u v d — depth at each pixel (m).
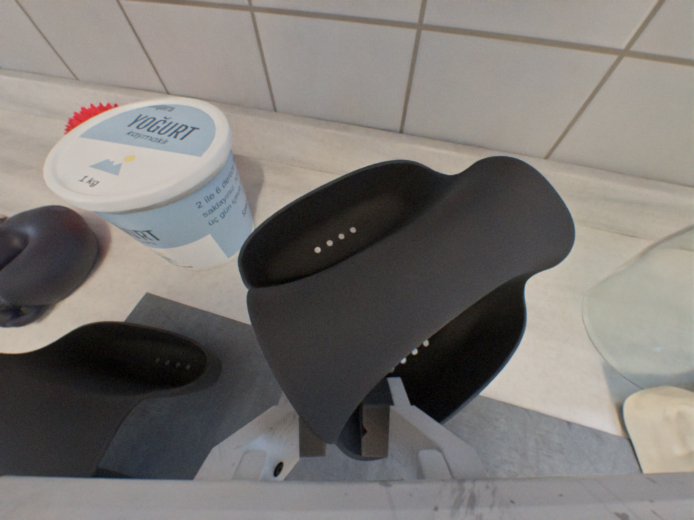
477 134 0.260
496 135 0.255
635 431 0.180
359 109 0.273
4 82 0.358
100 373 0.176
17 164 0.337
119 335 0.195
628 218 0.263
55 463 0.098
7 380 0.120
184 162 0.171
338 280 0.071
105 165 0.169
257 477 0.053
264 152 0.331
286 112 0.300
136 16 0.257
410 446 0.070
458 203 0.084
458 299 0.074
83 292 0.238
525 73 0.209
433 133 0.272
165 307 0.228
